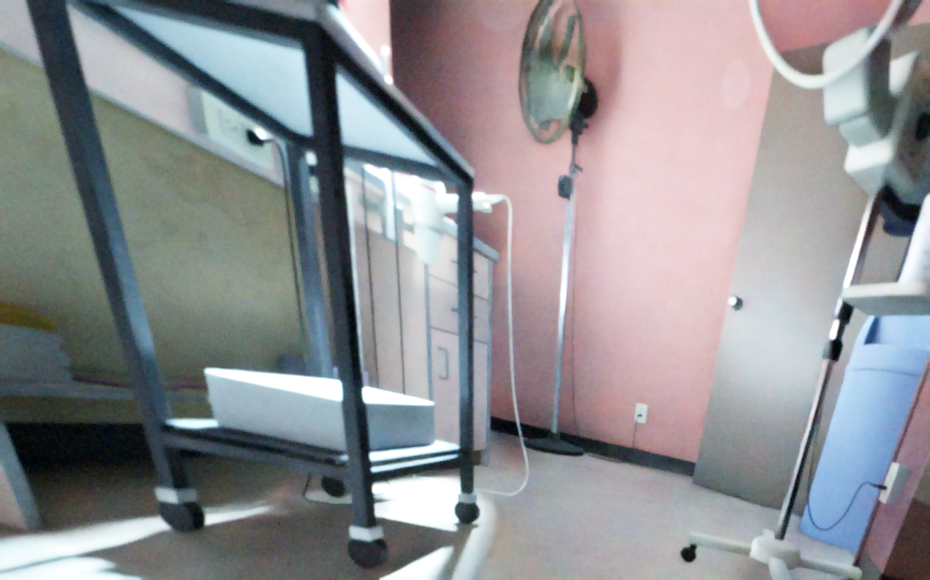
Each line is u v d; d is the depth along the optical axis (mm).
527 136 2521
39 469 993
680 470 3042
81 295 1012
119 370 1098
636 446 3041
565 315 2588
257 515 998
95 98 964
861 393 1726
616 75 2357
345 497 1228
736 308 2283
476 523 1246
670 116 2378
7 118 869
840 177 1918
